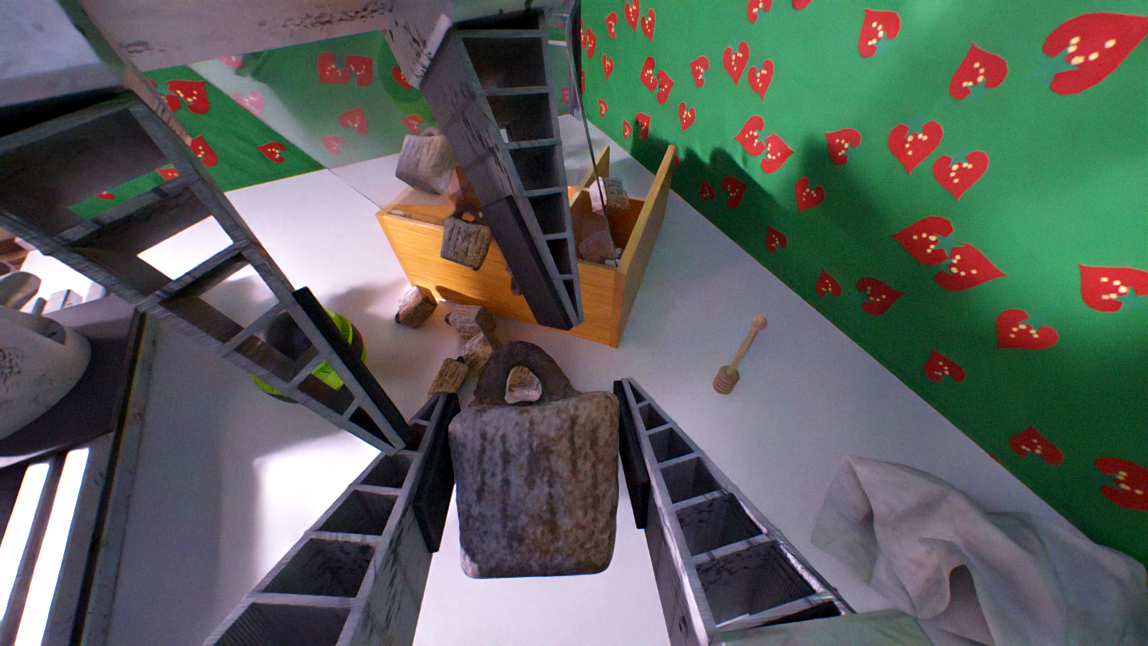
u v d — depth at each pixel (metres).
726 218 0.533
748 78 0.423
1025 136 0.260
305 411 0.372
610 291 0.356
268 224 0.548
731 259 0.515
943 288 0.336
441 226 0.371
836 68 0.344
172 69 0.484
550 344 0.425
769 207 0.463
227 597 0.281
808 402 0.385
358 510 0.070
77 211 0.531
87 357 0.350
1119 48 0.216
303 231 0.540
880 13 0.302
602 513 0.082
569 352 0.418
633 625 0.274
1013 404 0.323
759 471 0.342
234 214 0.059
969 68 0.271
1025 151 0.262
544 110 0.079
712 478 0.072
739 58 0.424
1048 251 0.271
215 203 0.051
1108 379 0.269
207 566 0.293
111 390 0.332
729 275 0.496
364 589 0.053
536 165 0.087
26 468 0.318
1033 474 0.329
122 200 0.546
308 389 0.064
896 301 0.375
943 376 0.363
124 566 0.292
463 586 0.287
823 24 0.340
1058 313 0.278
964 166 0.293
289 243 0.524
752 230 0.500
